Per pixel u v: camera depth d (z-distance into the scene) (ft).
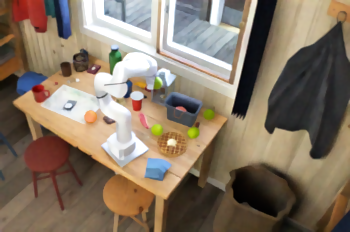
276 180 6.718
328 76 4.974
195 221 7.892
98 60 8.183
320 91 5.373
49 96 6.951
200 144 6.446
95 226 7.591
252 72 5.509
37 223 7.489
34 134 7.544
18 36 9.588
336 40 4.687
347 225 4.227
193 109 6.795
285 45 5.483
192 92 7.262
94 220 7.701
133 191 6.673
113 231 6.982
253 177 7.046
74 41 8.502
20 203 7.820
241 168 6.864
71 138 6.309
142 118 6.786
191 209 8.125
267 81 6.075
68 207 7.884
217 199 8.390
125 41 7.496
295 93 5.488
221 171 8.274
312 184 6.857
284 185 6.639
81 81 7.555
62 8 7.228
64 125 6.537
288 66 5.222
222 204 6.901
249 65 5.612
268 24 4.868
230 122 7.151
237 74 6.354
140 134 6.521
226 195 6.660
